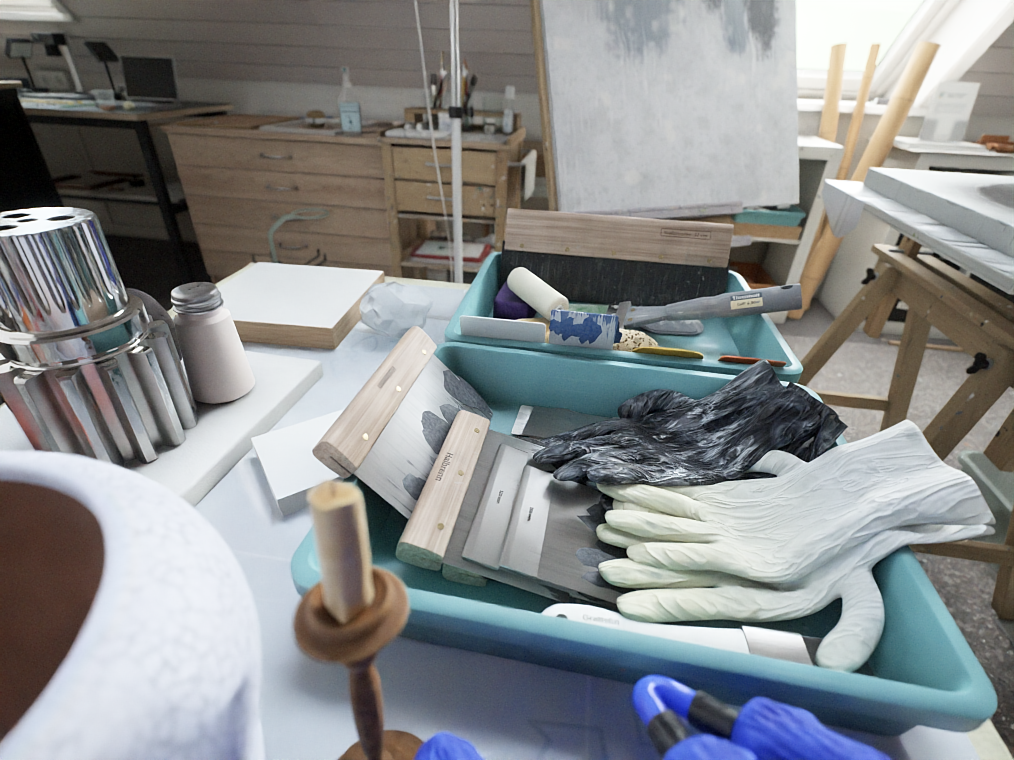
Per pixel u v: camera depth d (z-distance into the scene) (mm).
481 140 1860
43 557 256
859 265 2404
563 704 291
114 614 150
